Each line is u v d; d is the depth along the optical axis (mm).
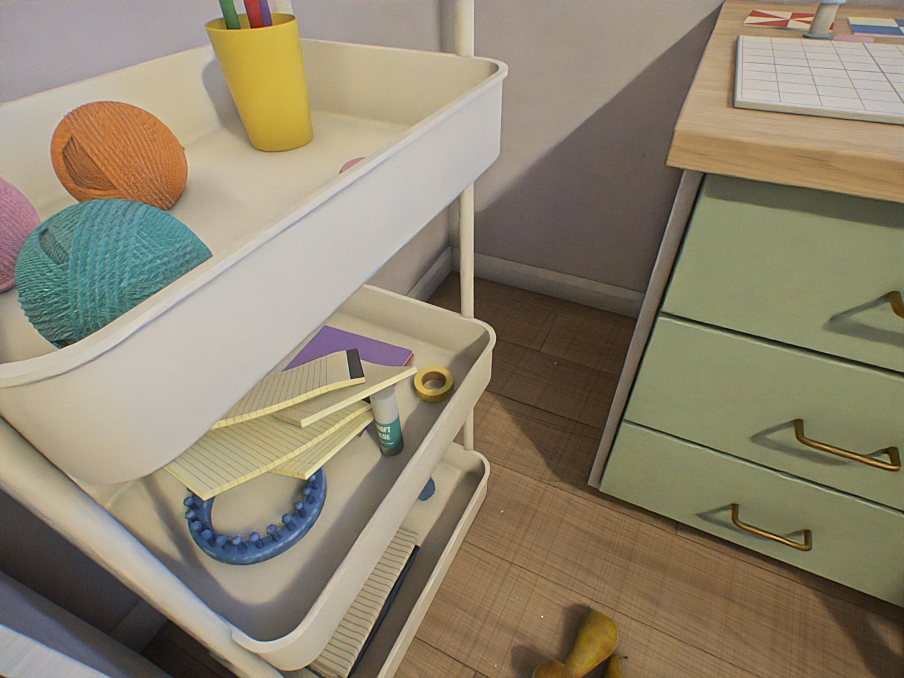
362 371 512
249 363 233
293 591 453
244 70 403
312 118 520
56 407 169
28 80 470
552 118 1140
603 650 744
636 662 772
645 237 1225
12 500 564
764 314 527
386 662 605
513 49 1082
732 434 652
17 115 359
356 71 473
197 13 601
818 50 580
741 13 783
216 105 497
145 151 330
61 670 285
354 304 714
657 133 1063
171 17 574
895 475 582
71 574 659
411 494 497
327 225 254
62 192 398
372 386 470
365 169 262
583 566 882
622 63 1008
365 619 676
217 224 359
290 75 419
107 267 209
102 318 211
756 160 420
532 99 1132
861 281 464
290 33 404
